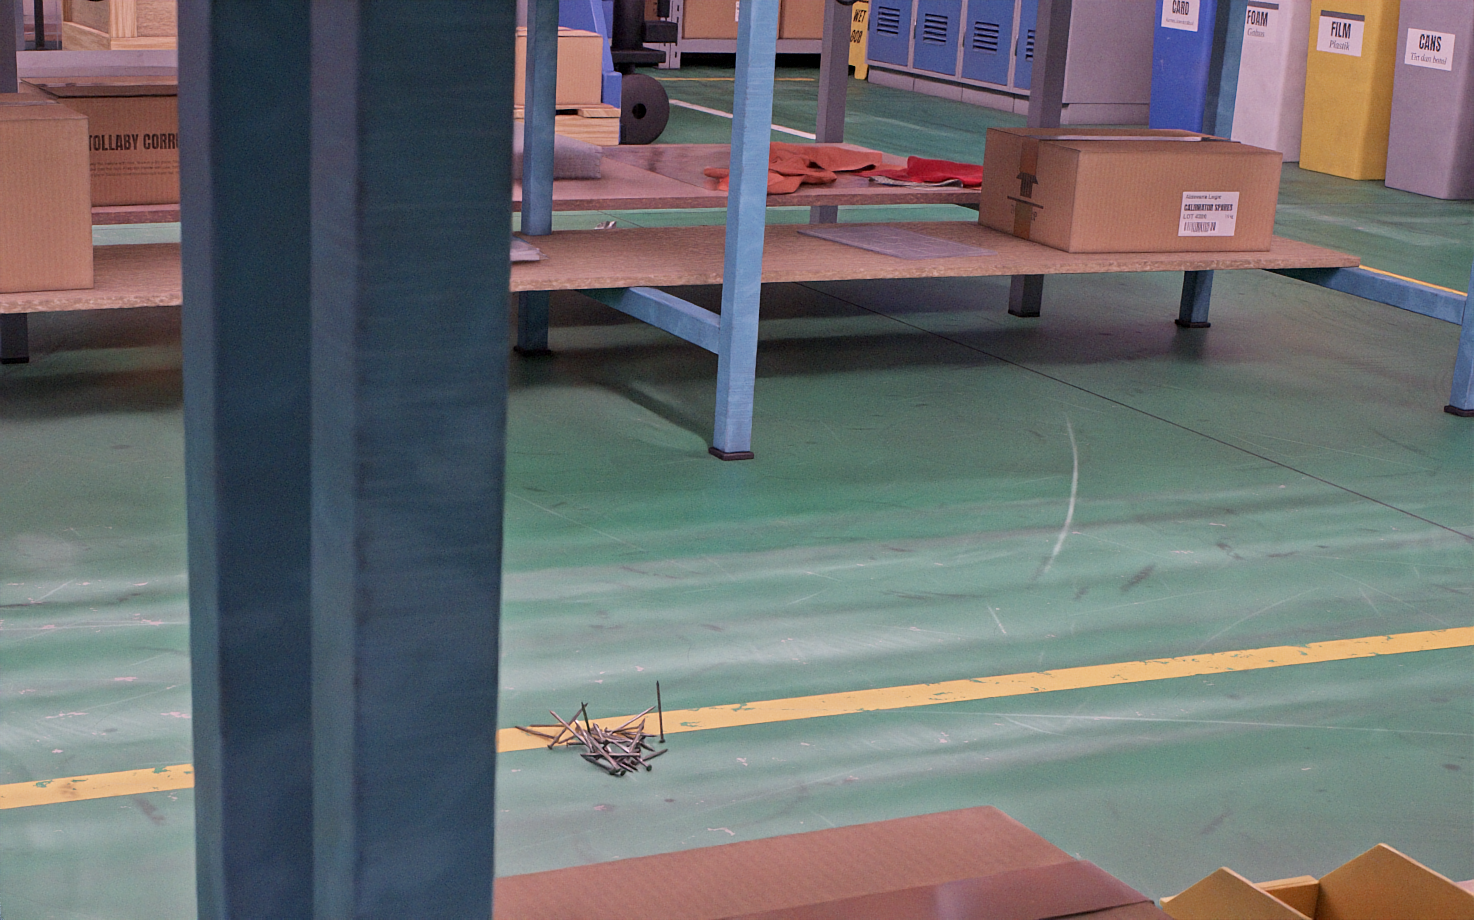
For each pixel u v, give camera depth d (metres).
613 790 1.961
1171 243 3.585
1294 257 3.609
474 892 0.580
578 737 2.039
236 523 0.644
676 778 1.991
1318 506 2.916
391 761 0.557
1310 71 6.150
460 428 0.532
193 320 0.639
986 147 3.719
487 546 0.545
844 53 4.477
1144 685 2.257
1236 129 6.468
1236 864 1.864
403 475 0.531
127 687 2.152
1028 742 2.101
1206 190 3.569
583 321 3.832
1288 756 2.093
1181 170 3.542
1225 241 3.615
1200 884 1.221
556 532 2.672
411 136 0.501
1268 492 2.969
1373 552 2.730
